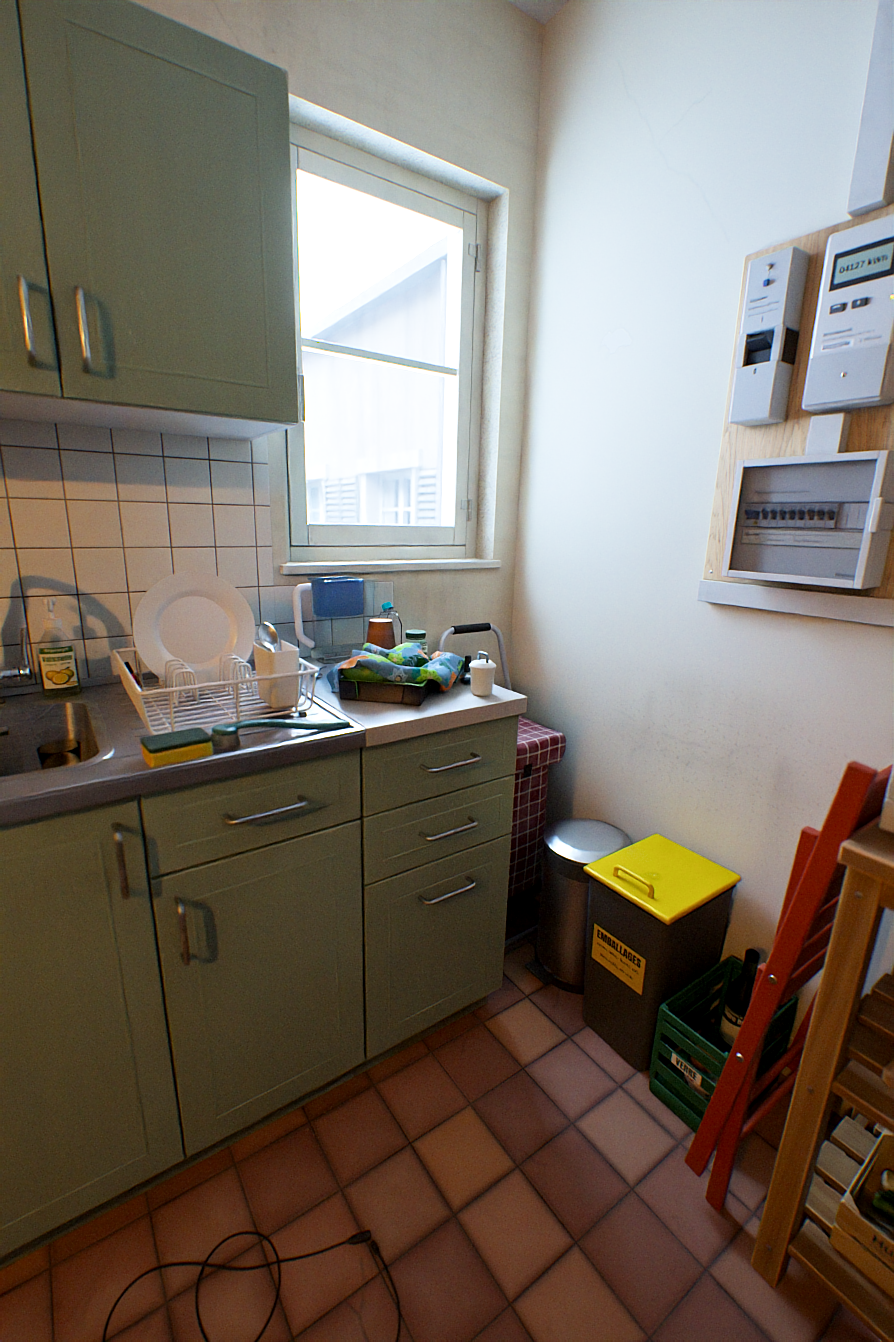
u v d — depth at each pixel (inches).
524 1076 53.86
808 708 49.24
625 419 60.51
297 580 60.85
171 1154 41.43
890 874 29.69
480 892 53.90
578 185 61.47
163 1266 39.04
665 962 50.67
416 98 56.58
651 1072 52.09
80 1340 35.34
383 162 59.59
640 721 63.81
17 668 46.08
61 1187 37.29
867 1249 36.99
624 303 58.81
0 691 47.58
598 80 57.83
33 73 31.98
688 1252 40.65
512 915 76.32
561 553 70.29
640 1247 40.91
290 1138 47.86
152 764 34.74
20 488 45.86
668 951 50.35
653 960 50.86
